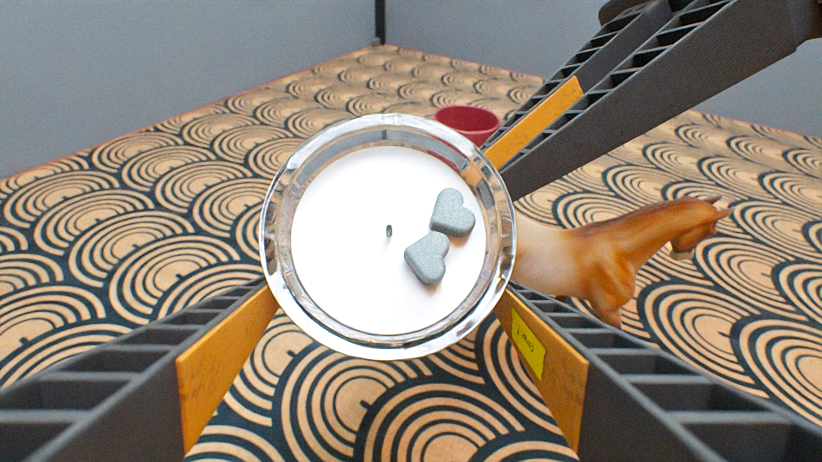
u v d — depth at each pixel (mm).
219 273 388
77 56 518
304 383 302
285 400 291
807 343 346
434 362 320
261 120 660
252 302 117
